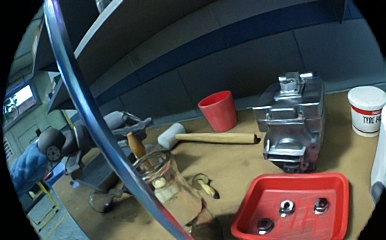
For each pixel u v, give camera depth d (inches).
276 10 15.64
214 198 11.73
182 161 18.57
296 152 8.64
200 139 19.53
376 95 7.94
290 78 9.97
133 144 12.35
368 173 6.59
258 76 21.14
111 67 32.18
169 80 27.63
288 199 8.86
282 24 16.27
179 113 30.30
